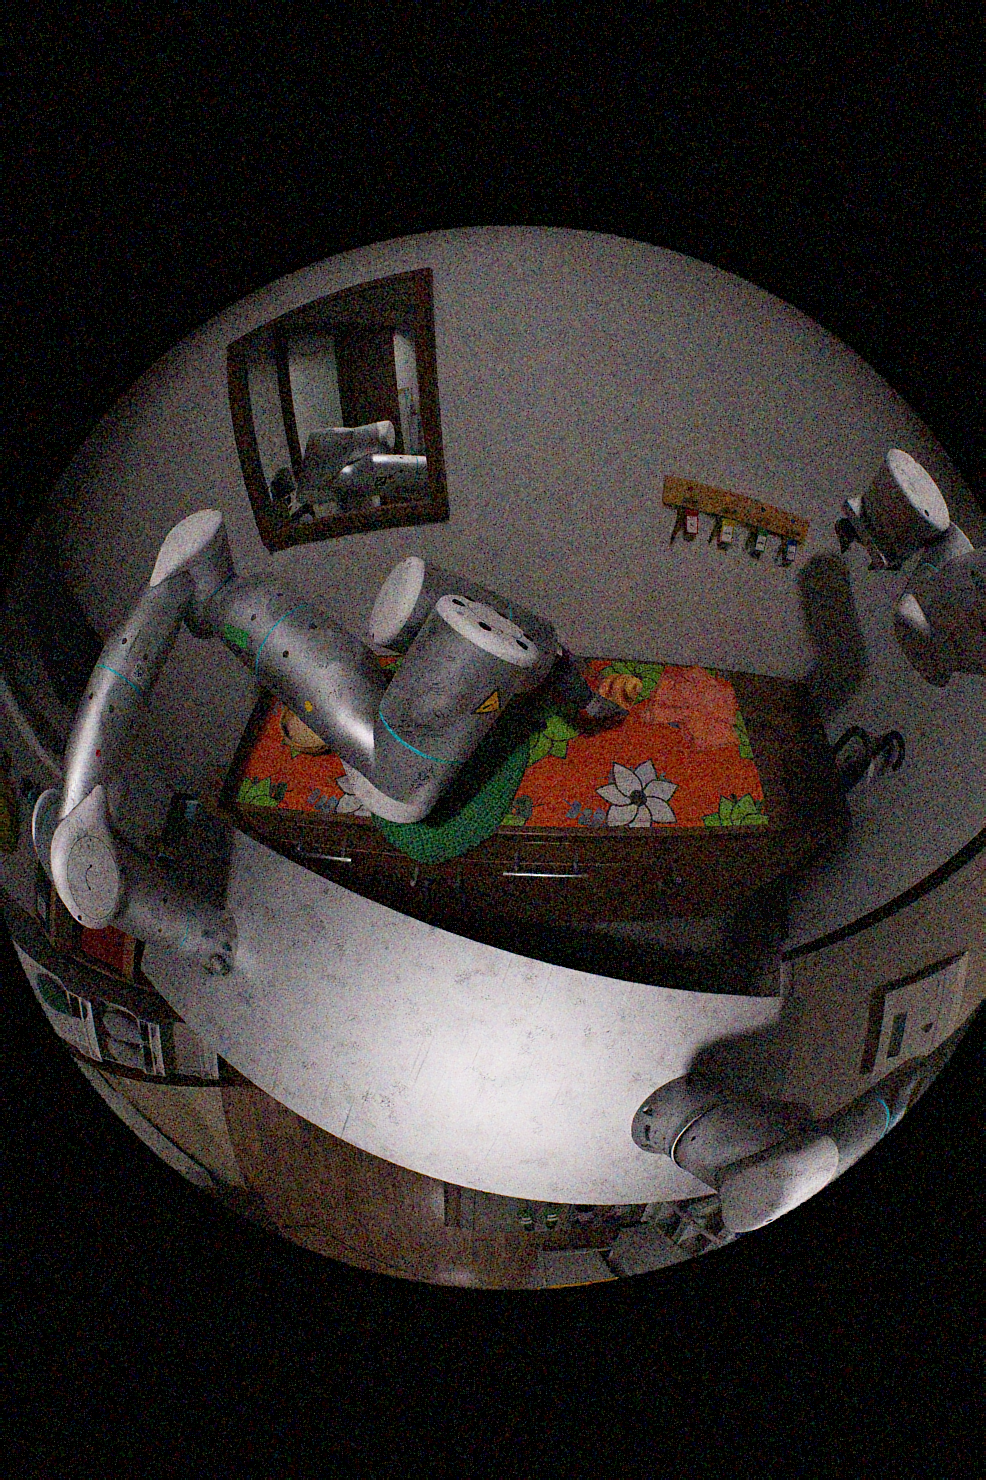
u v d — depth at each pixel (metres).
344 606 0.726
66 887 0.148
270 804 0.639
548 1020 0.474
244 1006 0.452
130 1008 0.535
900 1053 0.283
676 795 0.635
